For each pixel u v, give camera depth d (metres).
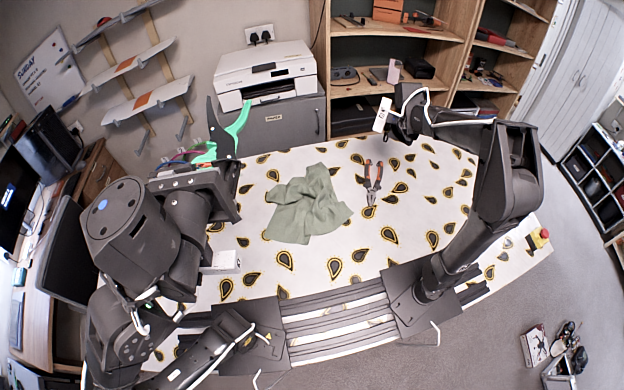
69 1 0.304
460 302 0.500
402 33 0.829
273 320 0.484
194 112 1.180
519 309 1.070
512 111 2.434
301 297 0.524
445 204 0.723
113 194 0.117
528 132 0.213
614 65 0.683
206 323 0.472
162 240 0.135
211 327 0.334
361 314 0.505
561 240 1.322
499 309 1.093
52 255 0.405
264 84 0.900
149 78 0.892
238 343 0.340
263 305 0.504
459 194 0.747
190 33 0.809
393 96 1.505
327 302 0.517
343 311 0.504
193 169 0.228
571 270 1.154
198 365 0.269
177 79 0.935
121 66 0.668
